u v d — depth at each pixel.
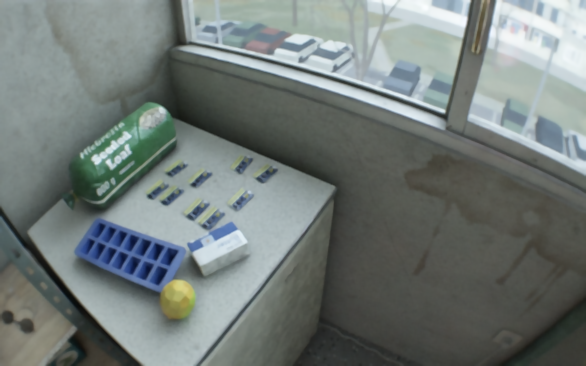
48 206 0.749
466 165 0.654
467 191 0.688
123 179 0.744
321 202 0.765
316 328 1.305
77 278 0.598
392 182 0.789
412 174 0.745
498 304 0.823
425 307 1.005
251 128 0.938
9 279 0.615
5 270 0.631
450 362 1.136
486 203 0.676
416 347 1.188
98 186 0.677
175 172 0.822
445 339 1.057
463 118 0.617
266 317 0.712
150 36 0.859
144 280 0.577
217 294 0.602
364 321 1.259
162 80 0.971
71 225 0.695
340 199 0.918
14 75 0.543
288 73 0.808
